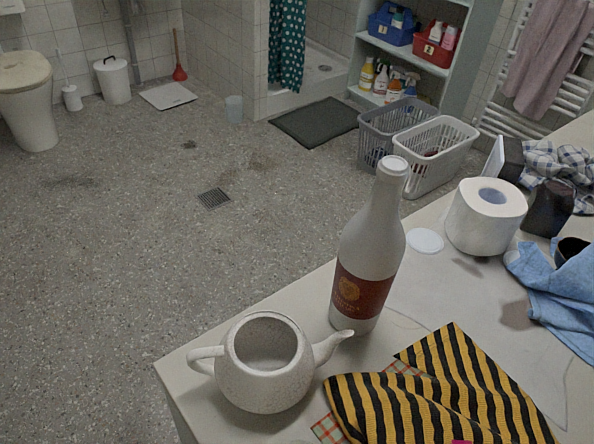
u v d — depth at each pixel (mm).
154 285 1799
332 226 2115
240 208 2176
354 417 511
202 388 562
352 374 574
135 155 2458
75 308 1696
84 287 1772
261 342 606
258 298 1779
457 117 2667
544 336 646
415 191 2236
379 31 2637
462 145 2178
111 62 2739
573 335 647
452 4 2455
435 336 632
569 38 1941
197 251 1950
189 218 2103
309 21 3448
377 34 2671
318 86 2984
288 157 2521
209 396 555
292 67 2727
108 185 2253
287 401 510
